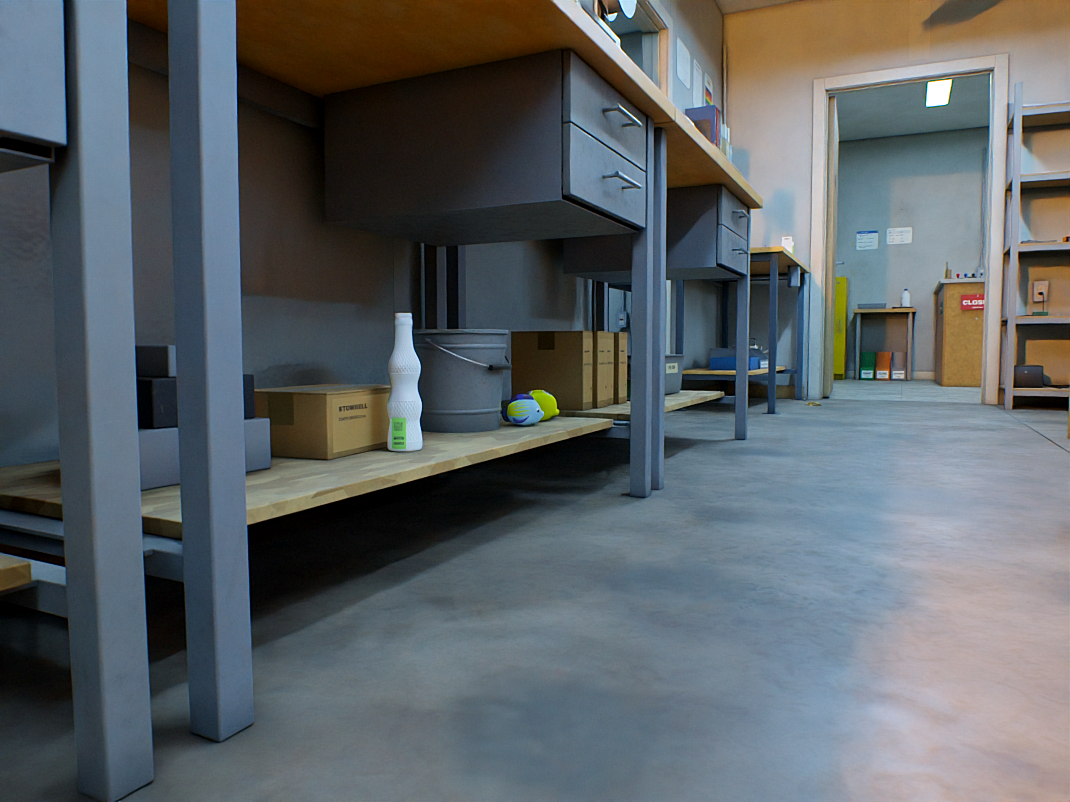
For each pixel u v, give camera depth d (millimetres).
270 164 1509
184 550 652
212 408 632
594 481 1938
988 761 616
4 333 1065
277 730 672
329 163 1528
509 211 1421
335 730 673
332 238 1680
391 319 1883
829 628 918
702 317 4764
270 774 602
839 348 7958
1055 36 4262
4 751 630
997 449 2523
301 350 1604
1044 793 569
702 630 914
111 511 552
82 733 563
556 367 1992
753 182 5064
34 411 1106
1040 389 4076
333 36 1235
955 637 885
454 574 1143
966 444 2657
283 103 1450
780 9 4917
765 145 5015
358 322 1770
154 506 780
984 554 1241
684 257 2427
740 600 1022
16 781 586
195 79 612
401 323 1188
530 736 663
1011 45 4361
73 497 549
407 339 1193
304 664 815
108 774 554
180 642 873
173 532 718
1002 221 4430
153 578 1117
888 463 2226
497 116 1353
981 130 7607
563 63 1292
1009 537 1351
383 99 1460
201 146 615
